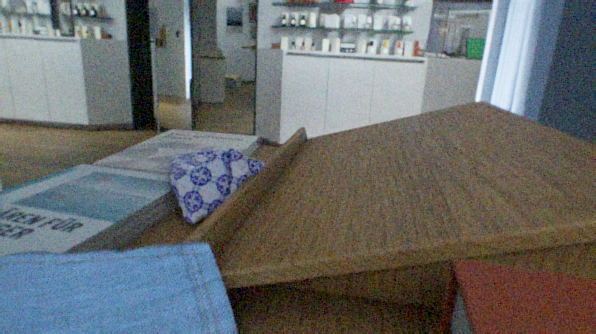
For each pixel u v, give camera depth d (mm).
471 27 3238
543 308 105
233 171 393
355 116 3469
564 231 207
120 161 516
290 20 3642
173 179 405
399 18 3423
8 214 331
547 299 109
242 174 395
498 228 219
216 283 249
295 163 517
